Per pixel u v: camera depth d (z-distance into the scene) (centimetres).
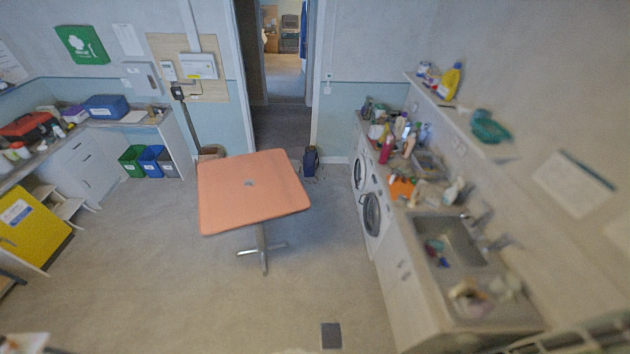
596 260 103.5
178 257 239.1
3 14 222.0
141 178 324.0
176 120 304.0
